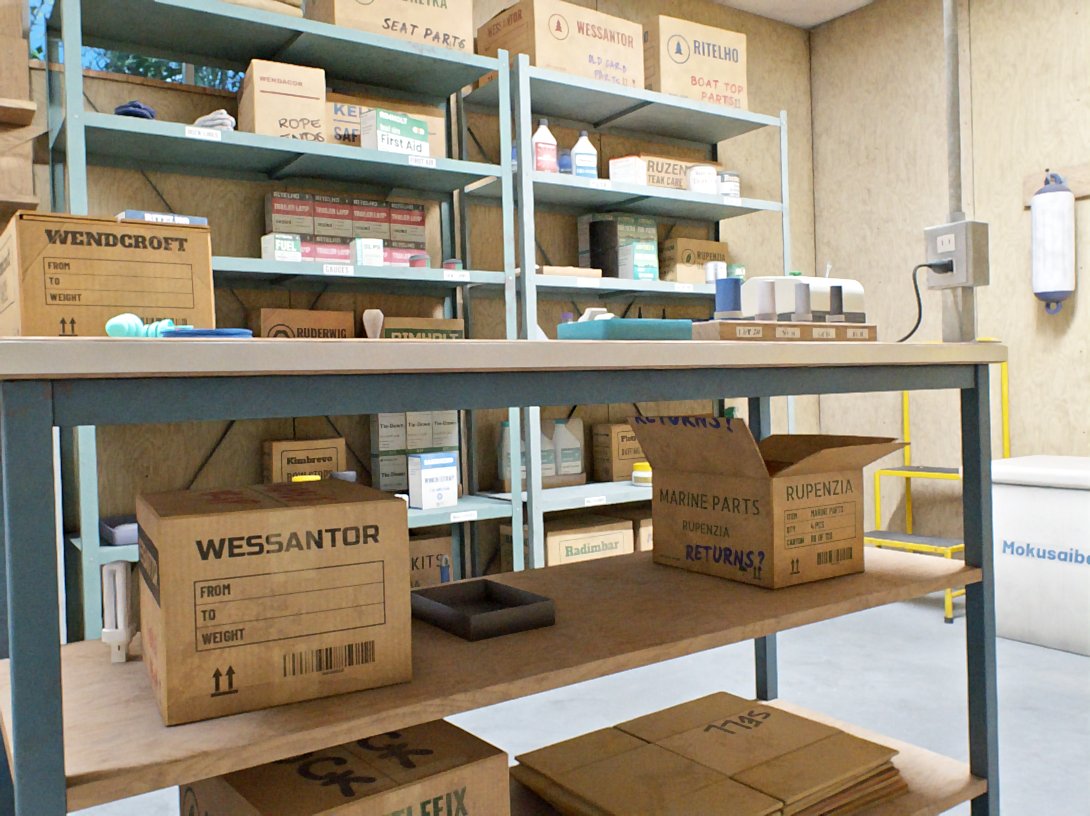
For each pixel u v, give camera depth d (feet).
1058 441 10.676
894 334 12.447
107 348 2.506
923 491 12.156
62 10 6.815
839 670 8.657
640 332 3.756
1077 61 10.368
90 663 3.704
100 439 8.099
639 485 10.233
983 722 5.054
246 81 8.130
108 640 3.669
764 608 4.274
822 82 13.309
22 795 2.439
